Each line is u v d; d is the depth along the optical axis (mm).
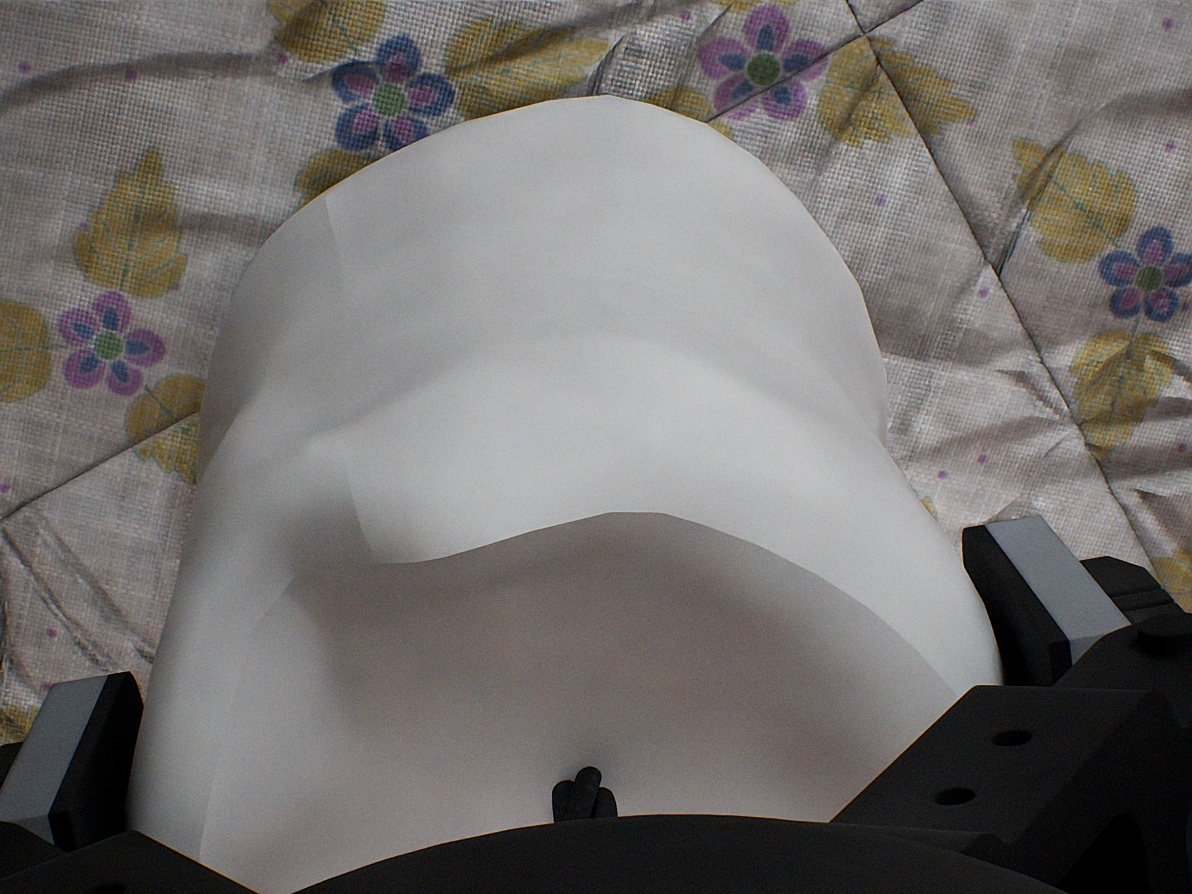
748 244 237
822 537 194
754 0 246
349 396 207
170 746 197
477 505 187
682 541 191
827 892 93
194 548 203
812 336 231
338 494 191
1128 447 273
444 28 245
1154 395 270
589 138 238
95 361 260
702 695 202
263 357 230
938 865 98
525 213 228
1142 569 215
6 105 245
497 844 98
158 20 243
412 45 246
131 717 219
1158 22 250
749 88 250
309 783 200
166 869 158
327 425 203
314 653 199
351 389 208
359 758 202
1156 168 258
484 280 215
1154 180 258
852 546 195
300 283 235
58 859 162
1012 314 264
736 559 192
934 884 96
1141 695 159
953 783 150
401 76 247
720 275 227
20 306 257
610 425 190
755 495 192
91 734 205
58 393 261
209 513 205
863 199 257
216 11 244
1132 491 276
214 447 233
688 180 238
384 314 218
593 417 191
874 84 251
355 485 190
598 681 203
